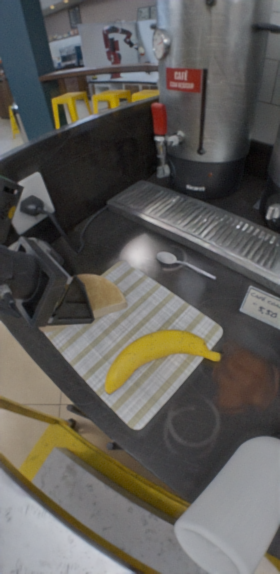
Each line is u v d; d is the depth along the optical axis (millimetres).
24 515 209
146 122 505
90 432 1041
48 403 1118
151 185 556
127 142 497
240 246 420
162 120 356
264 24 252
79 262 443
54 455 716
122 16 3610
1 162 310
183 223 461
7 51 1898
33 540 193
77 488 656
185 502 716
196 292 395
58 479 670
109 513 614
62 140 374
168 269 426
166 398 296
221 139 416
